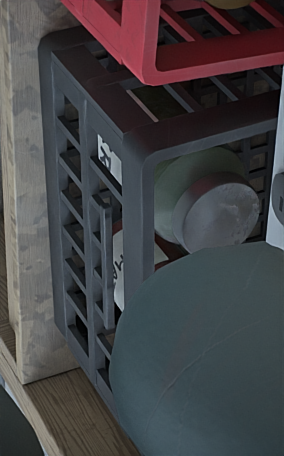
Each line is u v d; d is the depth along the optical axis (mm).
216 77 1037
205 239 1054
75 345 1240
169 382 64
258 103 1000
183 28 975
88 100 1020
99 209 1071
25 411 1321
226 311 64
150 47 895
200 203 1029
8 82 1106
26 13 1073
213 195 1031
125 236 1022
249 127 978
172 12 996
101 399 1298
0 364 1367
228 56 939
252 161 1281
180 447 64
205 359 63
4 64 1104
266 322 63
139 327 66
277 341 63
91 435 1258
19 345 1280
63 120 1102
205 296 65
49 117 1115
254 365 62
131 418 66
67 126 1094
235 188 1037
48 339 1289
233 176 1041
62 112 1106
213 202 1035
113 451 1241
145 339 65
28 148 1149
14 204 1179
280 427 61
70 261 1196
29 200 1182
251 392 62
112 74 1035
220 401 63
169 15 992
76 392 1305
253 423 62
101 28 954
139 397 65
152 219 985
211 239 1057
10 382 1348
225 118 983
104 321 1137
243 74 1214
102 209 1061
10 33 1076
